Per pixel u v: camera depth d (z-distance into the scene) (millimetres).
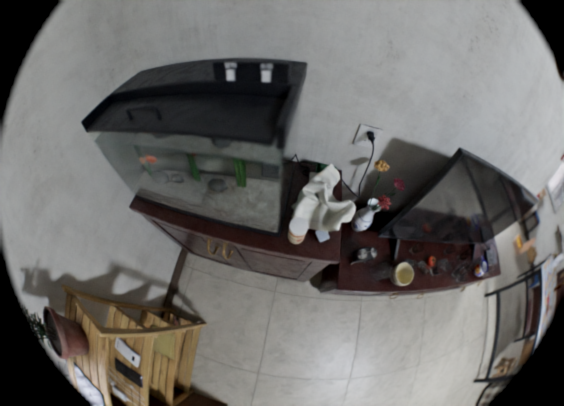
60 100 171
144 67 449
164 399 287
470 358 507
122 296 507
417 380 573
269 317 970
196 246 814
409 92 424
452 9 166
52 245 184
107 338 180
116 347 276
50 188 195
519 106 232
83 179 345
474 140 452
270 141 252
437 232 670
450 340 733
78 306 185
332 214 563
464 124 426
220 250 725
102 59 275
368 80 435
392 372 681
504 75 206
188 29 355
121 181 546
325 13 308
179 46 400
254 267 916
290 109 251
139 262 670
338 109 535
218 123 269
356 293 887
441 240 735
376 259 770
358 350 831
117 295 475
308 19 329
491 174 335
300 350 844
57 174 224
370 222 765
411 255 779
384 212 925
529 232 1093
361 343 862
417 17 241
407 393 511
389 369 703
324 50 393
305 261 629
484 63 231
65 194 264
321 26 340
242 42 399
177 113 288
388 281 704
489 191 389
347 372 731
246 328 911
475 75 280
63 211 254
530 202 326
